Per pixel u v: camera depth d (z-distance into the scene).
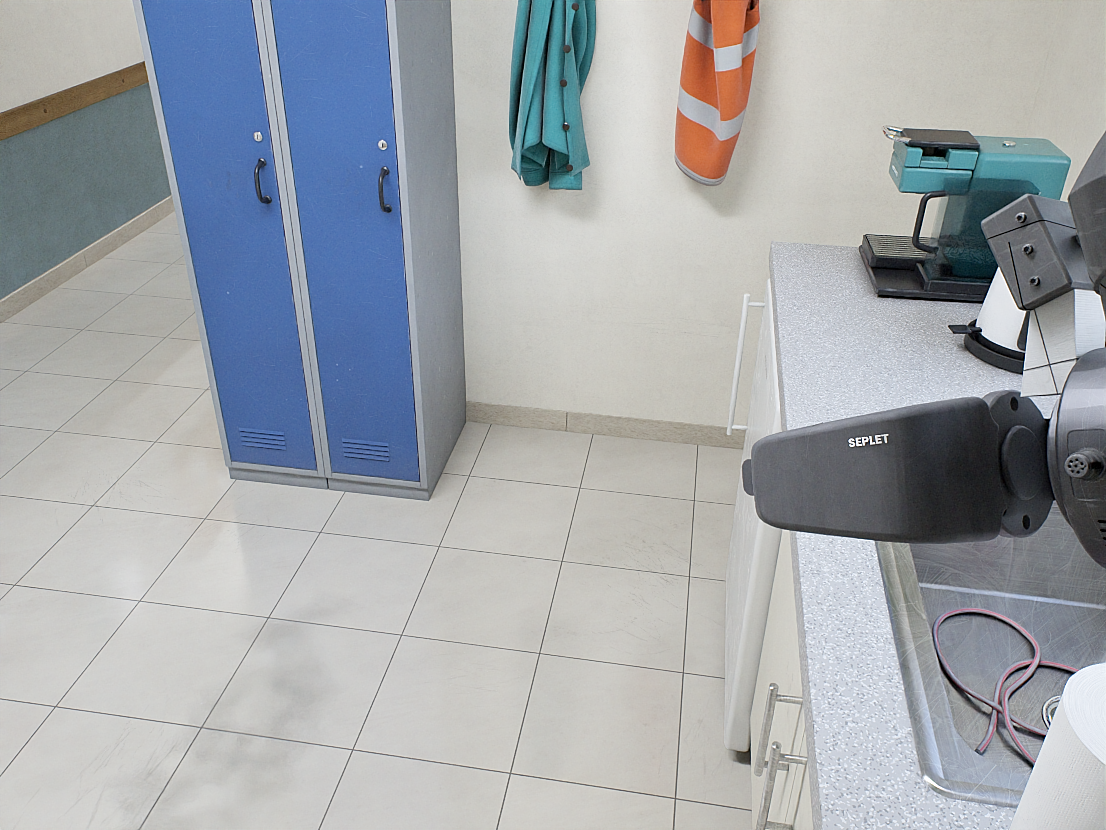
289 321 2.444
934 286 1.690
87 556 2.457
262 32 2.081
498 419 3.027
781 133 2.446
